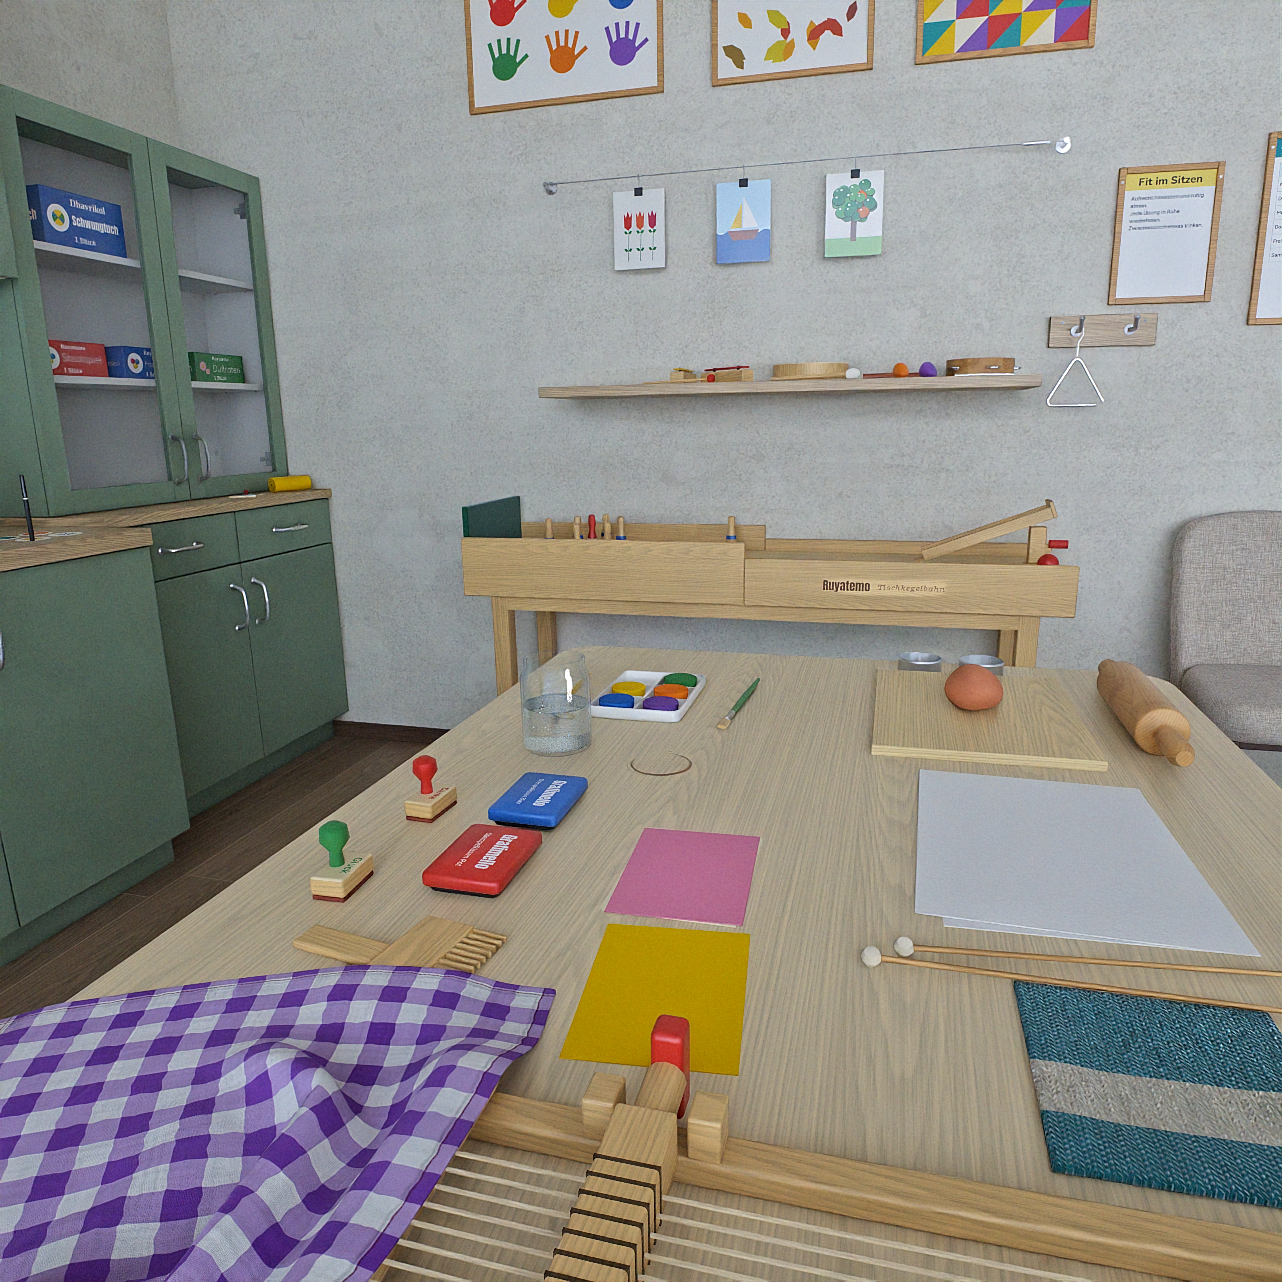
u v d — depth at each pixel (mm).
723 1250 365
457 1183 440
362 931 664
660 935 651
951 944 634
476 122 2666
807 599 2308
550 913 685
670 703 1131
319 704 3094
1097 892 695
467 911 690
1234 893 691
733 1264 394
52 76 2469
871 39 2330
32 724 1869
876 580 2250
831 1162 428
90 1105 490
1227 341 2292
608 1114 438
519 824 829
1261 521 2316
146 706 2166
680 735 1069
